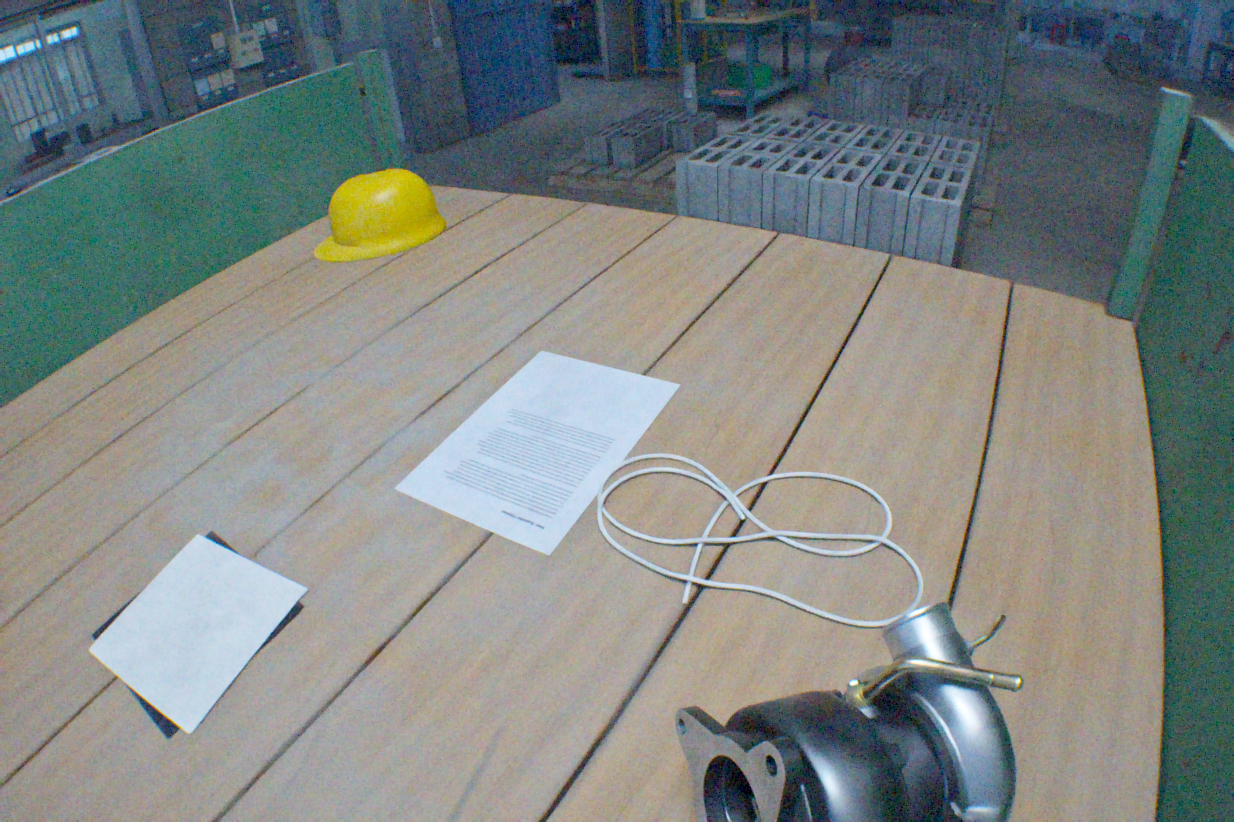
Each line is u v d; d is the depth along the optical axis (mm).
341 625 557
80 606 570
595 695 492
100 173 1004
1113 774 372
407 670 518
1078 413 706
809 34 5863
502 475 708
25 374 966
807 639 516
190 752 446
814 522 620
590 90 6816
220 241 1281
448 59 5048
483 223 1329
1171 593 479
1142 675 431
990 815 275
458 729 472
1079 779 377
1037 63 8384
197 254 1241
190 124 1137
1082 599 503
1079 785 373
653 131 3967
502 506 670
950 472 653
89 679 497
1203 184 612
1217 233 551
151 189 1108
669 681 498
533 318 983
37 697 473
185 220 1194
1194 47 9595
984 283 980
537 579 592
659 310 972
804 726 299
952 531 589
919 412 737
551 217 1319
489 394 834
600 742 470
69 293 1013
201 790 419
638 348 893
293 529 660
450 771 443
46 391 959
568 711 482
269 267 1275
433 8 4730
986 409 730
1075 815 356
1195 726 346
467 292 1074
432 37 4827
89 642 532
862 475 664
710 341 894
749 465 692
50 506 705
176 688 493
